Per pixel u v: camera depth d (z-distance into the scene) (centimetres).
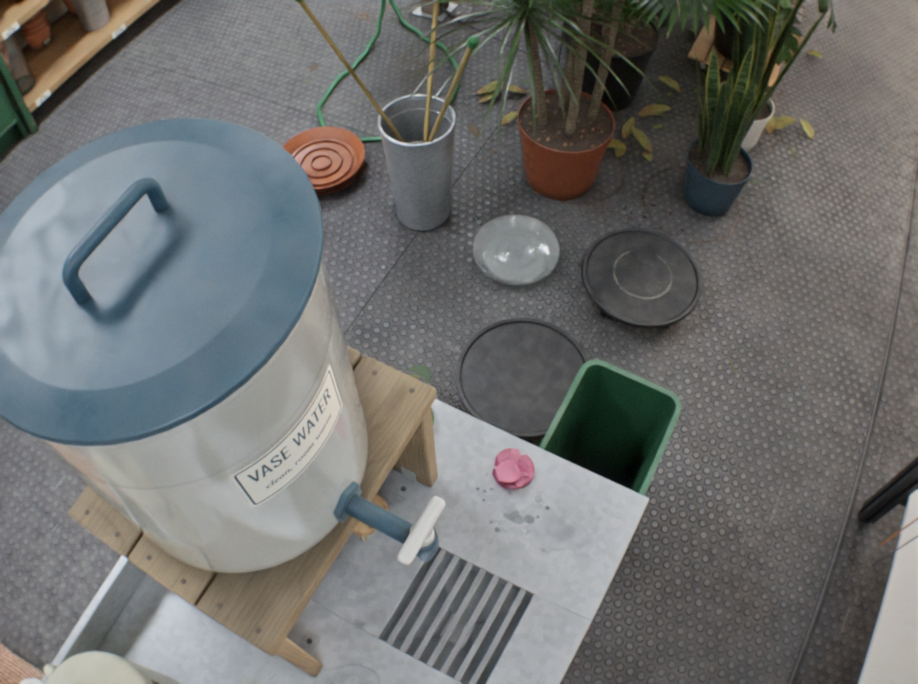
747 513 190.3
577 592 97.9
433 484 105.9
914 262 232.7
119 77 291.0
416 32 295.0
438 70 283.2
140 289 49.1
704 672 168.9
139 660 92.7
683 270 221.8
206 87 283.2
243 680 91.8
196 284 49.2
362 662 93.4
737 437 201.9
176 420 44.7
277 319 48.2
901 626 148.9
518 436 193.1
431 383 212.6
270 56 291.8
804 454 198.4
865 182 252.8
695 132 264.4
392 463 81.3
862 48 298.4
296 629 95.7
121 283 49.4
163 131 57.8
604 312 215.1
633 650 173.0
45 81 274.1
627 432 169.3
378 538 102.4
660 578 182.3
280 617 71.7
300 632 95.5
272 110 273.6
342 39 295.9
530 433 193.3
